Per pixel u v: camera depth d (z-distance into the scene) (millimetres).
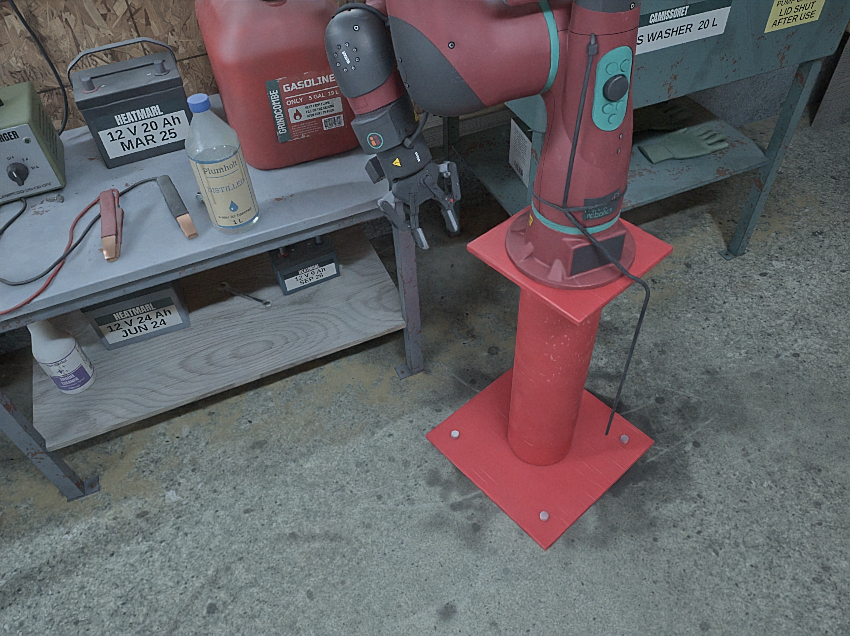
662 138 1736
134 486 1449
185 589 1285
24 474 1480
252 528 1370
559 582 1267
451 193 1001
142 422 1568
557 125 876
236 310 1558
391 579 1285
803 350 1639
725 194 2094
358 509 1391
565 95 840
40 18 1357
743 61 1324
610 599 1241
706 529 1328
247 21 1072
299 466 1469
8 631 1238
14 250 1130
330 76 1160
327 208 1175
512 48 784
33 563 1332
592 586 1259
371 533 1353
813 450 1442
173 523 1384
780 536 1310
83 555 1341
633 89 1252
